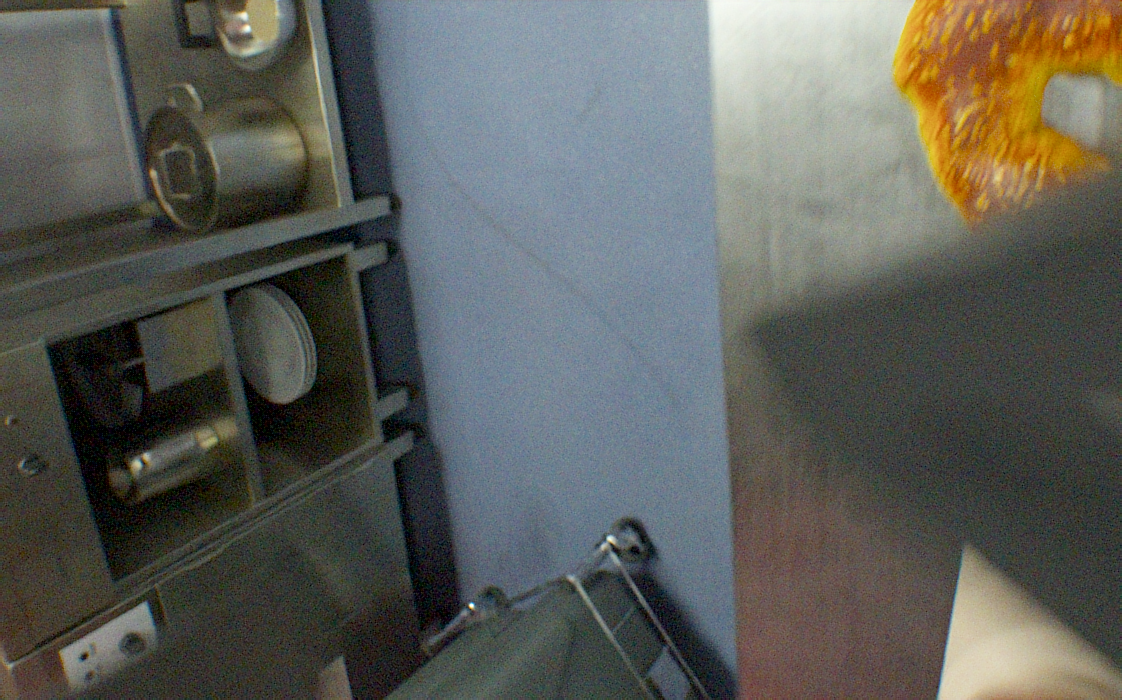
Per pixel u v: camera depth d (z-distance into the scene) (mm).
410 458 1868
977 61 184
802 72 231
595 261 1408
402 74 1571
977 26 182
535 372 1563
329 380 1688
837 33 223
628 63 1272
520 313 1547
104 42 1927
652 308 1362
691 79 1216
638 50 1256
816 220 240
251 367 1731
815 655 279
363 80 1640
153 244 1738
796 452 263
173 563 1298
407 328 1758
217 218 1444
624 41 1266
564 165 1395
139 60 1828
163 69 1754
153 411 1569
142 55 1816
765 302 256
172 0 1583
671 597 1502
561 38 1334
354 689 1605
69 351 1632
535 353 1551
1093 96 191
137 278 1225
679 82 1228
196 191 1452
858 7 218
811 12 226
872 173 227
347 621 1581
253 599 63
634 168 1313
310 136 1534
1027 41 177
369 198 1610
